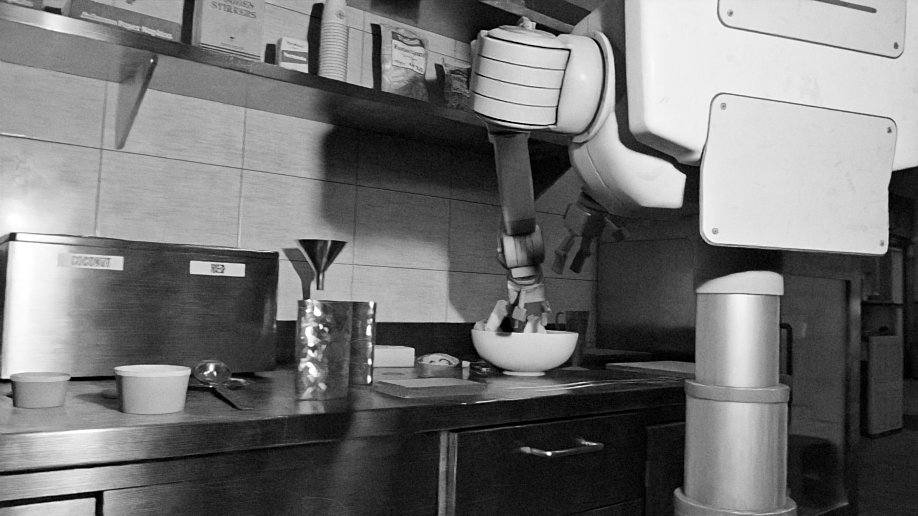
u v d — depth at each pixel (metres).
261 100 1.573
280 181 1.692
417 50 1.768
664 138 0.750
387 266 1.872
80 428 0.785
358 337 1.303
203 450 0.864
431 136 1.871
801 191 0.785
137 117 1.494
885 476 4.444
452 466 1.109
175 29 1.362
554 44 0.792
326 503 0.993
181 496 0.870
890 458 5.013
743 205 0.761
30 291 1.113
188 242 1.554
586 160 0.875
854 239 0.803
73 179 1.413
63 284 1.144
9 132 1.344
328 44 1.575
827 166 0.795
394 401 1.102
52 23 1.170
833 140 0.792
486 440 1.145
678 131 0.741
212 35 1.426
